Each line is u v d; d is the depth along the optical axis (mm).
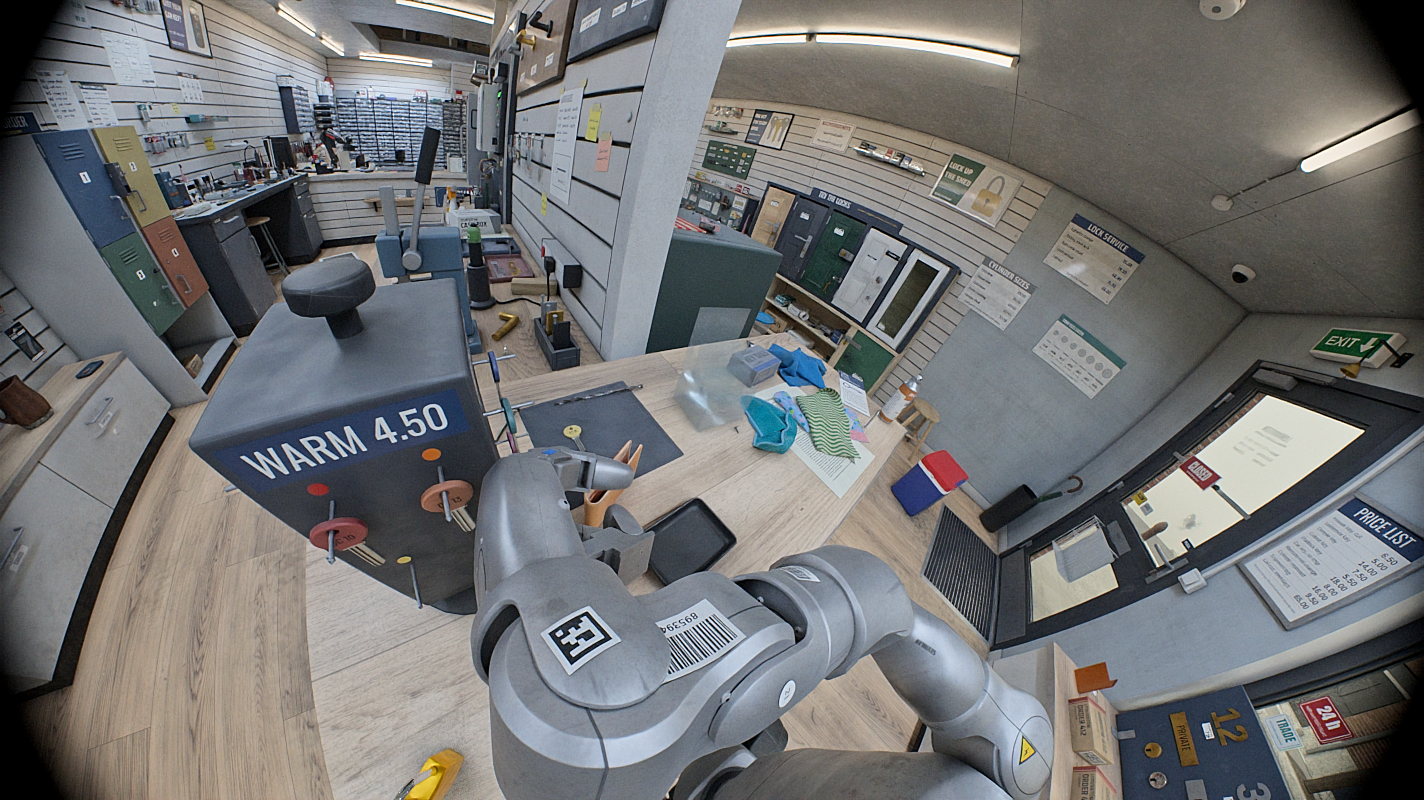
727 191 3186
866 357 2412
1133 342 1137
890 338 2216
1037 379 1692
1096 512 1153
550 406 465
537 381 498
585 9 386
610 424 482
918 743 763
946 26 680
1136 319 1095
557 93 604
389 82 2597
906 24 782
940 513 1946
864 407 812
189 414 564
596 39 387
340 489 94
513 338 650
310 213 1580
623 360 623
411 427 108
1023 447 1851
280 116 1263
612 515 180
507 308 733
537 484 121
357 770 93
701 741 63
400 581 156
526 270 931
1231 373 596
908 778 115
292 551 589
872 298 2231
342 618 164
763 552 395
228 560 430
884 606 132
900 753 145
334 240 1995
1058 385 1581
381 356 101
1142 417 1154
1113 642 594
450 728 150
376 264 693
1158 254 897
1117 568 803
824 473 555
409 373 102
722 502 439
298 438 70
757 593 126
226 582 391
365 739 112
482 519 106
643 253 543
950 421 2288
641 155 412
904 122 1755
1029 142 1065
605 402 515
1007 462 1966
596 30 379
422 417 109
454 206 1111
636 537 154
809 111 2341
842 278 2370
